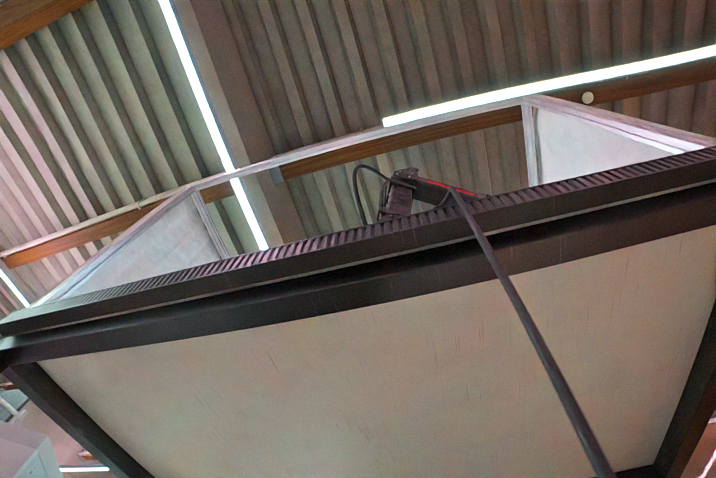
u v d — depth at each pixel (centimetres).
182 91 315.8
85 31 283.1
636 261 47.5
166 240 127.8
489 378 59.4
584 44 282.4
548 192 44.0
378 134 133.0
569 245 41.7
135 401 67.0
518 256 42.7
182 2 217.1
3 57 288.0
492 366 57.9
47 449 74.5
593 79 220.9
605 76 219.3
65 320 55.0
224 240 381.4
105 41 283.2
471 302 51.5
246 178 279.7
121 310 53.0
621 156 79.3
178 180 352.5
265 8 273.3
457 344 55.5
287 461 74.7
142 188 364.4
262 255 50.3
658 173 39.8
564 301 51.2
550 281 49.5
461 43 283.6
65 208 377.9
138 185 362.8
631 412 65.2
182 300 53.0
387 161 336.1
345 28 281.0
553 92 283.2
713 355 52.7
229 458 75.7
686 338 55.0
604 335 54.5
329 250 46.5
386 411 64.1
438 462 73.2
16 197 372.0
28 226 384.1
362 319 53.4
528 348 55.9
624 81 263.1
